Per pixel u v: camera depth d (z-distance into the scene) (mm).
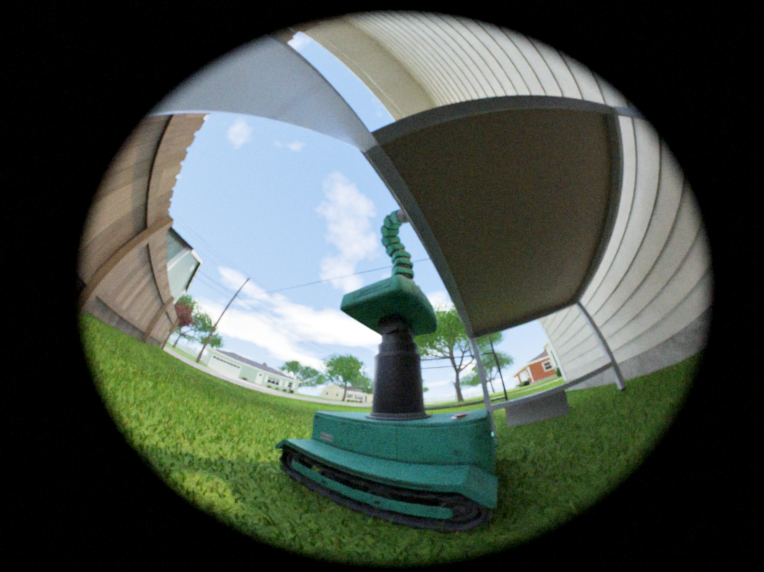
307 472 168
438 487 96
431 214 390
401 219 746
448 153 261
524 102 100
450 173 300
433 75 496
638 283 271
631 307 333
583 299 799
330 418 347
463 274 560
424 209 380
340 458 200
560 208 318
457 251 482
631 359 289
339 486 134
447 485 95
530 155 223
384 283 553
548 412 499
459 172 296
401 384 406
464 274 560
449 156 267
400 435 253
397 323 564
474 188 324
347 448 261
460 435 207
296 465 187
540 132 163
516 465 181
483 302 697
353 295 598
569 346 1083
